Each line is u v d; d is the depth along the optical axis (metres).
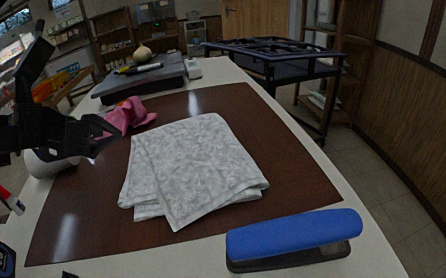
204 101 0.492
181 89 0.574
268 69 0.887
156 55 4.110
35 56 0.126
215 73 0.664
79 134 0.187
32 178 0.350
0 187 0.231
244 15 2.128
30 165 0.286
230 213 0.265
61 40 3.053
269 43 1.166
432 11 0.622
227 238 0.200
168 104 0.498
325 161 0.328
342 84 1.467
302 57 0.908
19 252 0.226
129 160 0.326
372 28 1.116
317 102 1.867
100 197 0.294
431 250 0.939
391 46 1.056
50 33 2.807
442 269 0.841
